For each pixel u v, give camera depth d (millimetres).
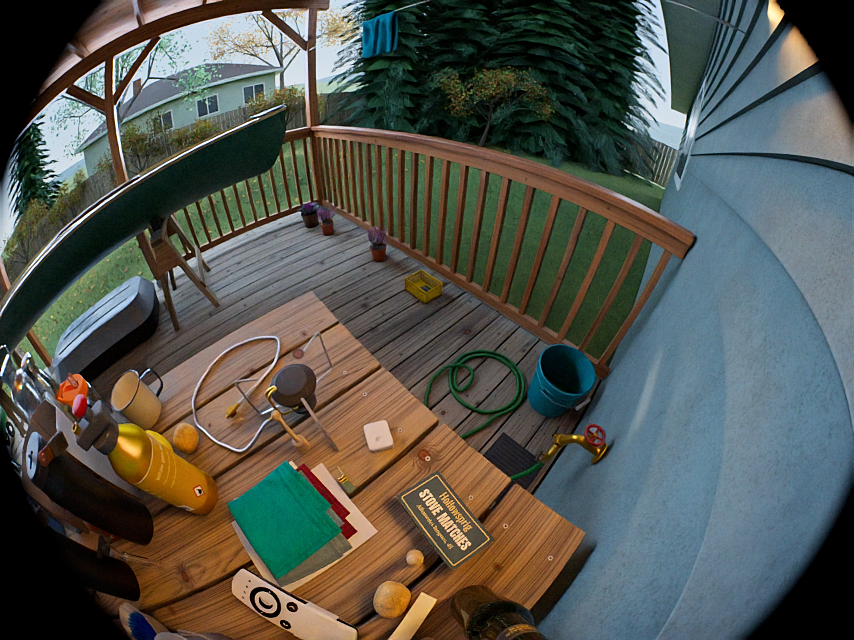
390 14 943
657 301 969
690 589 60
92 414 101
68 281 555
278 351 467
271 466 315
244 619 128
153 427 297
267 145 1511
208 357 438
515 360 1450
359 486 319
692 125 1698
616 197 838
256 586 164
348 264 2027
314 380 350
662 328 673
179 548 168
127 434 142
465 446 373
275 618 137
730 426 156
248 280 1827
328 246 2218
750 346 184
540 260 1247
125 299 1114
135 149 3404
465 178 1338
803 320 95
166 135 4416
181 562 152
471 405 1239
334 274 1925
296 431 364
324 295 1748
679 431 269
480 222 1416
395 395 431
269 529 234
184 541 182
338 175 2207
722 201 483
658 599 83
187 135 4714
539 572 231
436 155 1375
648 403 466
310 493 288
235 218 2637
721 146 532
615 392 842
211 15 764
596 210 940
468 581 228
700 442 206
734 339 229
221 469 291
